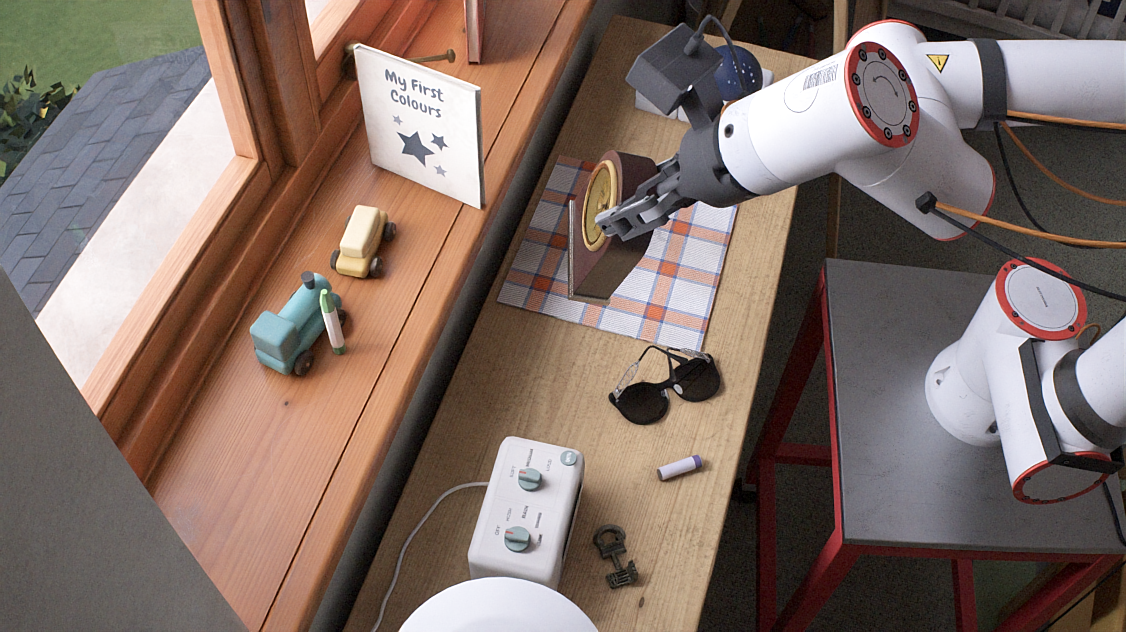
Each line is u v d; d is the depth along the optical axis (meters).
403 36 1.262
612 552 1.031
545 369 1.173
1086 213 2.359
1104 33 2.235
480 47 1.244
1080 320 1.015
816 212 2.342
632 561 1.009
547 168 1.365
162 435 0.924
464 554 1.037
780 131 0.706
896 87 0.676
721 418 1.134
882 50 0.675
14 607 0.470
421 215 1.101
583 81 1.475
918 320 1.276
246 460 0.921
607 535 1.050
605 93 1.458
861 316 1.280
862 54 0.660
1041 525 1.097
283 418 0.949
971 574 1.586
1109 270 2.247
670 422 1.131
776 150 0.717
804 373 1.513
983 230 2.316
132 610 0.601
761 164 0.736
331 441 0.934
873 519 1.109
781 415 1.617
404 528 1.054
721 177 0.781
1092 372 0.900
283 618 0.831
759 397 2.039
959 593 1.569
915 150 0.691
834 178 1.879
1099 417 0.899
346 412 0.953
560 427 1.128
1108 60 0.745
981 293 1.303
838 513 1.146
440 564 1.030
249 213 1.023
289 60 0.981
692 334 1.198
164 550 0.629
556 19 1.312
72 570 0.522
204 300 0.970
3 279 0.414
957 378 1.145
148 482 0.903
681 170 0.805
